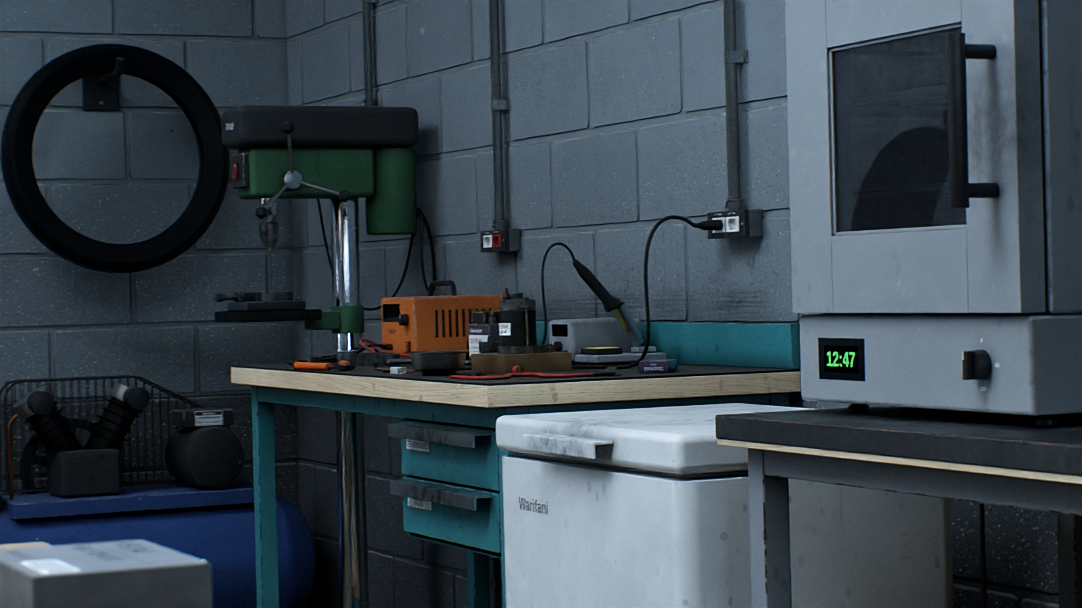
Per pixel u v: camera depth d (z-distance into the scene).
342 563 5.396
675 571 3.101
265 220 5.318
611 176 4.604
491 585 5.214
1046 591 3.352
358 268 5.400
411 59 5.572
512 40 5.026
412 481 4.101
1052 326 2.586
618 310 4.276
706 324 4.203
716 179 4.212
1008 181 2.585
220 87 6.347
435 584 5.521
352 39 5.944
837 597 3.185
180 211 6.296
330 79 6.106
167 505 5.865
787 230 3.988
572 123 4.761
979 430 2.577
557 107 4.825
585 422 3.394
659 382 3.820
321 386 4.418
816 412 2.996
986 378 2.647
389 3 5.706
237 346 6.364
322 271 6.206
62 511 5.749
